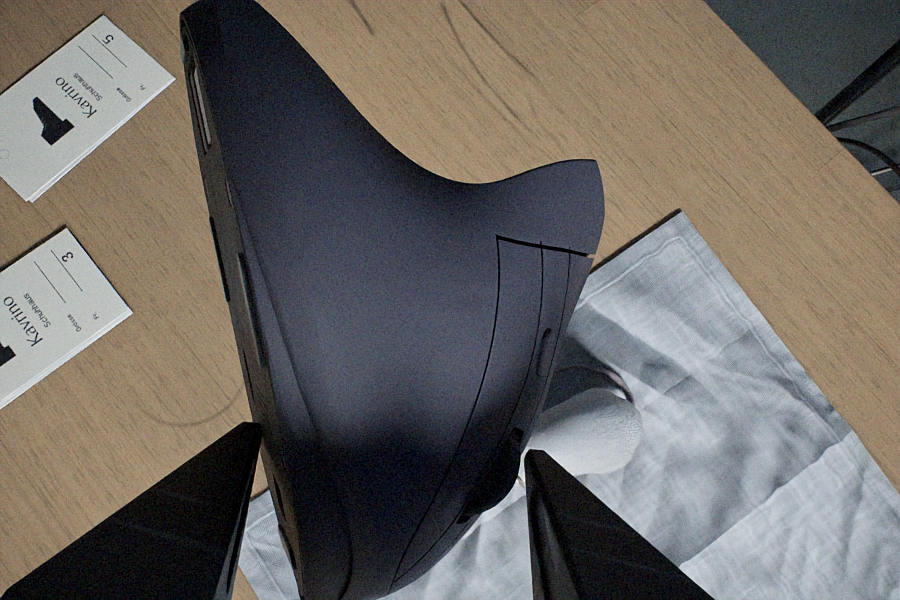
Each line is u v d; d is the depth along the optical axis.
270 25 0.117
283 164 0.103
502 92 0.368
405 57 0.368
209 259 0.337
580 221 0.142
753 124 0.375
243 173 0.102
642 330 0.343
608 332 0.342
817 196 0.369
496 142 0.361
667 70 0.378
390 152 0.123
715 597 0.318
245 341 0.134
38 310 0.323
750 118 0.376
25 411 0.315
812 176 0.371
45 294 0.325
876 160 1.342
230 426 0.320
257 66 0.108
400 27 0.372
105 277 0.331
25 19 0.357
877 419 0.344
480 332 0.122
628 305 0.346
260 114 0.104
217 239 0.146
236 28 0.111
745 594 0.320
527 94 0.369
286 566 0.308
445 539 0.137
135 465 0.313
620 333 0.342
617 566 0.120
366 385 0.109
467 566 0.314
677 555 0.319
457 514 0.135
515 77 0.371
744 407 0.339
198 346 0.327
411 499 0.119
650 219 0.358
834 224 0.366
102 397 0.319
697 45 0.383
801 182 0.370
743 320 0.348
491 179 0.357
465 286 0.120
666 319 0.346
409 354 0.113
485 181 0.356
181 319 0.329
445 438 0.121
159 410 0.319
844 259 0.362
